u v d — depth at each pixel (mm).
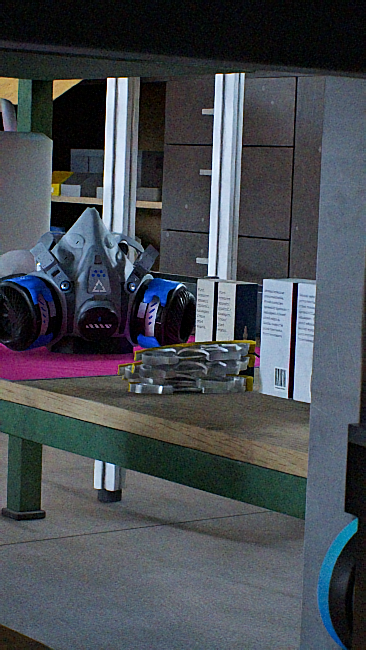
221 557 2347
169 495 2779
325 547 903
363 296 874
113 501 2703
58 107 5438
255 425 1246
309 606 915
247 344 1436
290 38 662
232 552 2380
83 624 1976
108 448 1325
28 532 2459
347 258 883
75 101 5476
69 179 5048
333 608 610
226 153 2979
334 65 678
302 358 1382
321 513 905
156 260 5519
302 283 1381
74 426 1364
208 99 4361
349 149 879
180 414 1287
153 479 2917
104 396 1372
